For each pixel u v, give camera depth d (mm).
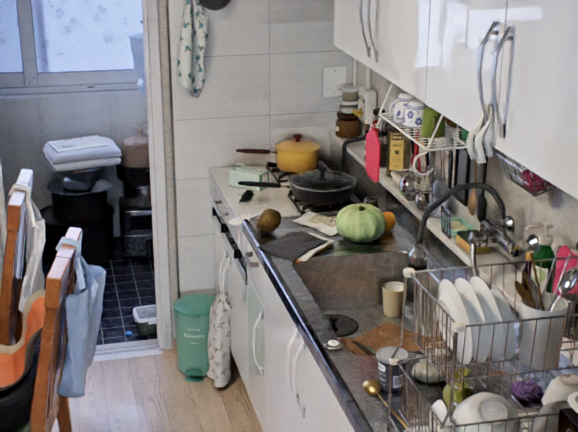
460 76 2393
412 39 2684
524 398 2357
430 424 2075
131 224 5301
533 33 2027
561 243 2583
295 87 4128
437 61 2525
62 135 5436
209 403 3990
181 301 4177
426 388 2412
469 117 2359
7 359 3242
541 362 1976
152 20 3934
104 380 4164
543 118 2011
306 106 4167
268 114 4139
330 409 2559
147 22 3934
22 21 5266
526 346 1980
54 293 2816
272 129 4164
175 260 4261
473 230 3011
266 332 3301
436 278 3029
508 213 2866
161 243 4245
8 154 5402
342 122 4090
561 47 1924
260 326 3395
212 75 4030
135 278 5148
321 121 4204
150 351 4394
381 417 2288
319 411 2674
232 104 4089
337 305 3247
